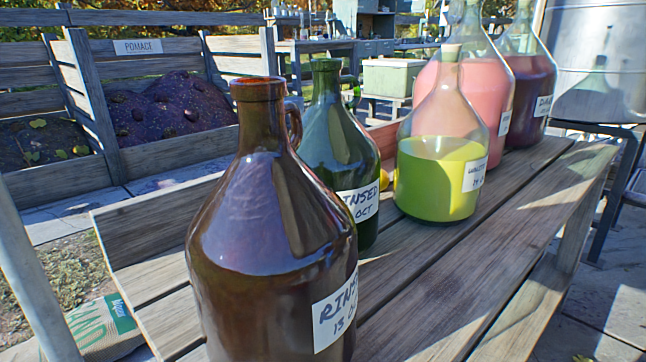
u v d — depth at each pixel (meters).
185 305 0.455
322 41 4.029
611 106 1.253
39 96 2.837
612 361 1.017
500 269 0.507
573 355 1.039
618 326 1.134
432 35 17.708
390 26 5.086
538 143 1.053
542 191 0.745
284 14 3.991
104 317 1.088
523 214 0.655
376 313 0.434
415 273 0.510
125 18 3.243
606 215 1.353
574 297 1.261
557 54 1.327
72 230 1.805
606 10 1.169
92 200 2.138
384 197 0.738
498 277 0.490
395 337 0.399
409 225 0.627
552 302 1.017
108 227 0.504
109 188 2.304
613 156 0.945
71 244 1.701
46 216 1.958
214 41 3.492
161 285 0.493
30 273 0.719
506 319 0.962
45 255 1.596
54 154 2.596
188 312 0.444
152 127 3.028
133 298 0.469
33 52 2.738
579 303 1.233
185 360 0.377
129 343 1.059
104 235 0.503
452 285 0.477
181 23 3.594
